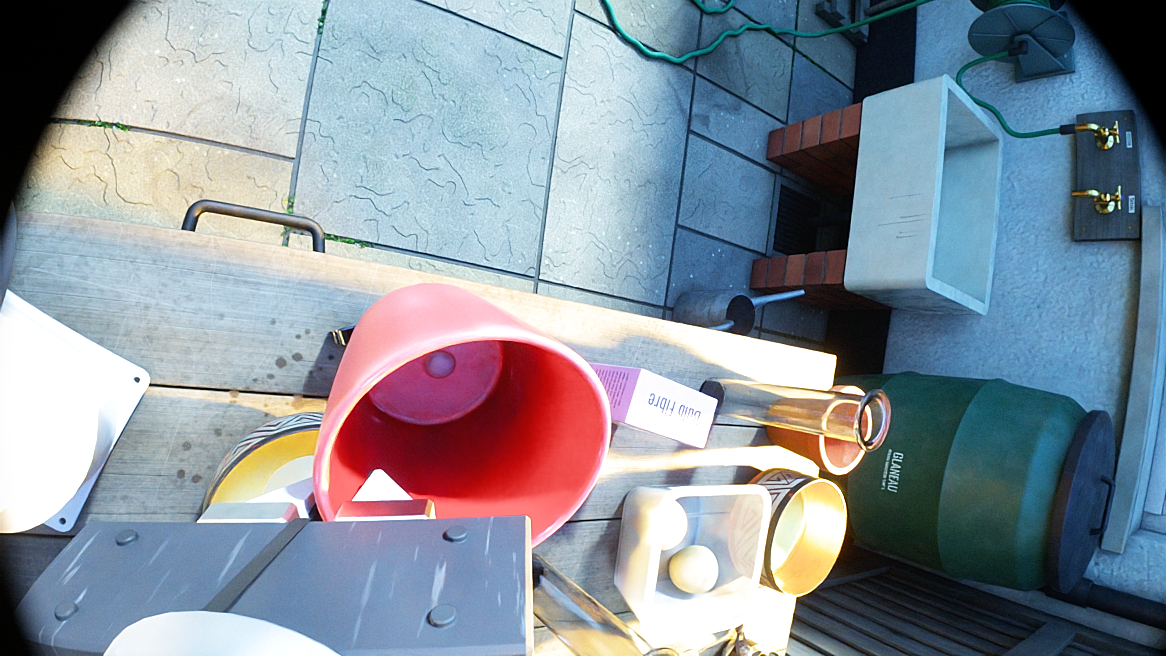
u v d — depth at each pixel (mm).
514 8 1289
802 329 2054
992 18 1312
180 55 930
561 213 1443
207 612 99
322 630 115
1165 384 1342
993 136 1523
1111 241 1335
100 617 110
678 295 1699
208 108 979
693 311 1614
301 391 406
